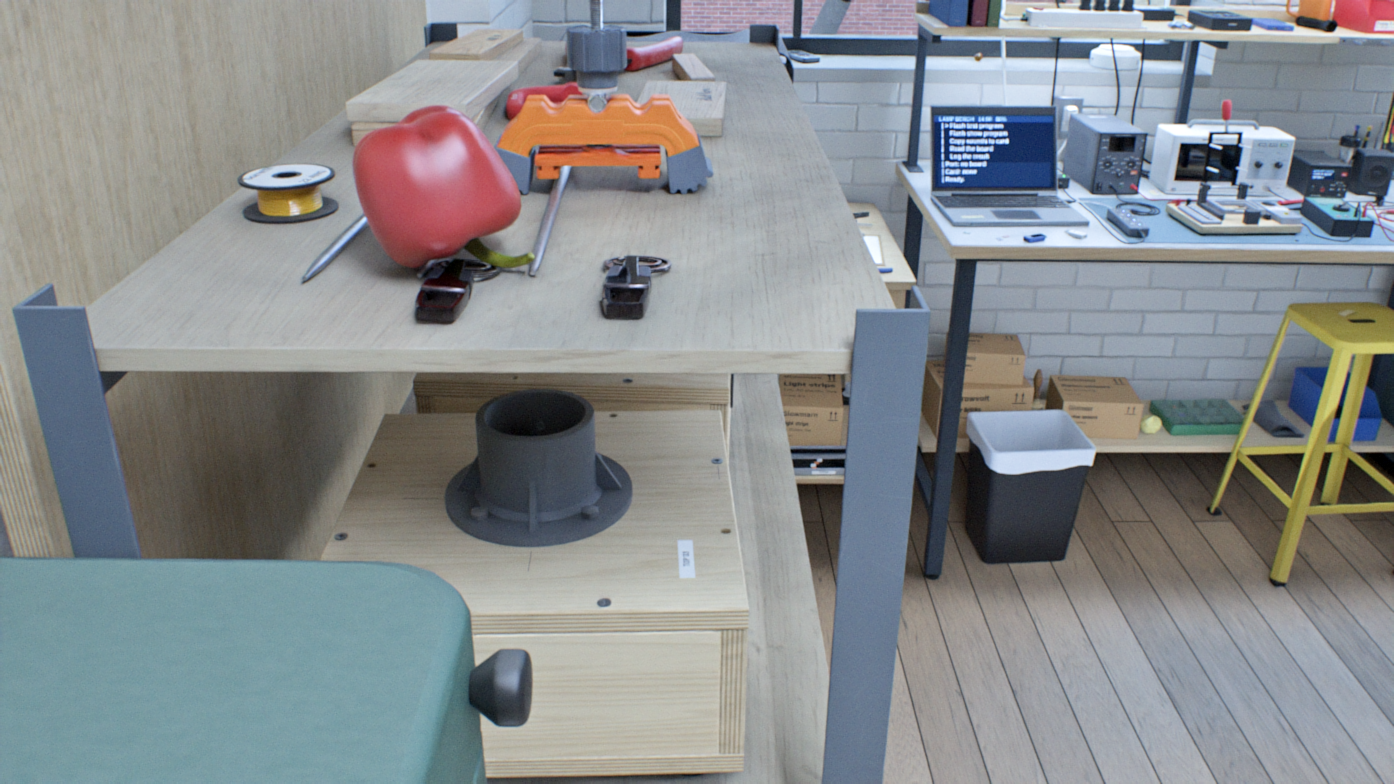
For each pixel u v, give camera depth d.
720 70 1.145
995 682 2.569
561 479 0.707
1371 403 3.232
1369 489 3.361
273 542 0.936
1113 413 3.188
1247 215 2.585
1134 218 2.633
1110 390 3.249
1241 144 2.861
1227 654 2.658
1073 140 3.023
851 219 0.684
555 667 0.652
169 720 0.279
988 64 3.198
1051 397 3.318
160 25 0.723
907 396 0.511
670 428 0.839
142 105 0.700
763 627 0.849
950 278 3.371
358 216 0.683
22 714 0.279
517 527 0.703
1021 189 2.845
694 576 0.668
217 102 0.816
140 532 0.702
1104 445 3.181
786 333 0.522
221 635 0.310
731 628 0.646
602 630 0.643
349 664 0.300
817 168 0.793
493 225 0.563
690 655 0.653
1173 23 2.825
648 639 0.647
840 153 3.214
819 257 0.620
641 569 0.675
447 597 0.329
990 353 3.151
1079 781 2.290
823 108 3.162
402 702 0.287
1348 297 3.405
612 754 0.681
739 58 1.213
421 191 0.543
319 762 0.267
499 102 0.993
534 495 0.701
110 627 0.312
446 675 0.299
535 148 0.806
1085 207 2.792
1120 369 3.497
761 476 1.054
